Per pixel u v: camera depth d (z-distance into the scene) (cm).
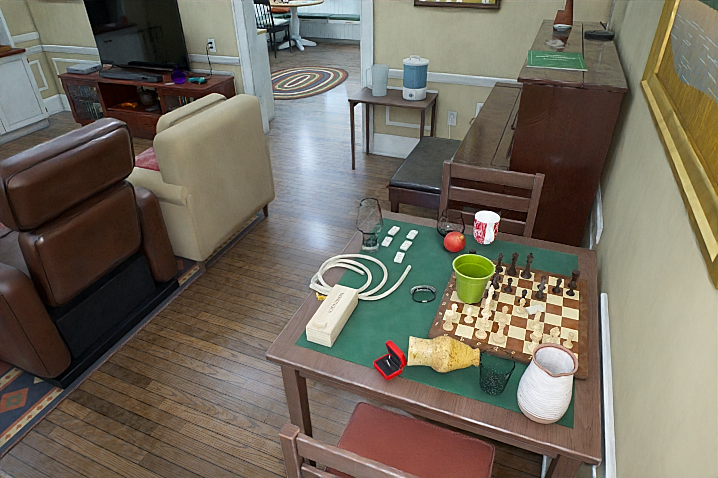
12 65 444.1
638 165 130.3
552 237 198.5
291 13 783.2
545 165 183.4
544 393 96.2
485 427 101.9
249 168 282.2
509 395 107.8
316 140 442.4
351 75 644.3
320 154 414.1
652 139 119.9
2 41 452.3
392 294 138.9
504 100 279.8
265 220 320.1
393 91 367.3
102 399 197.2
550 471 107.9
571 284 132.8
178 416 189.9
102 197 193.4
